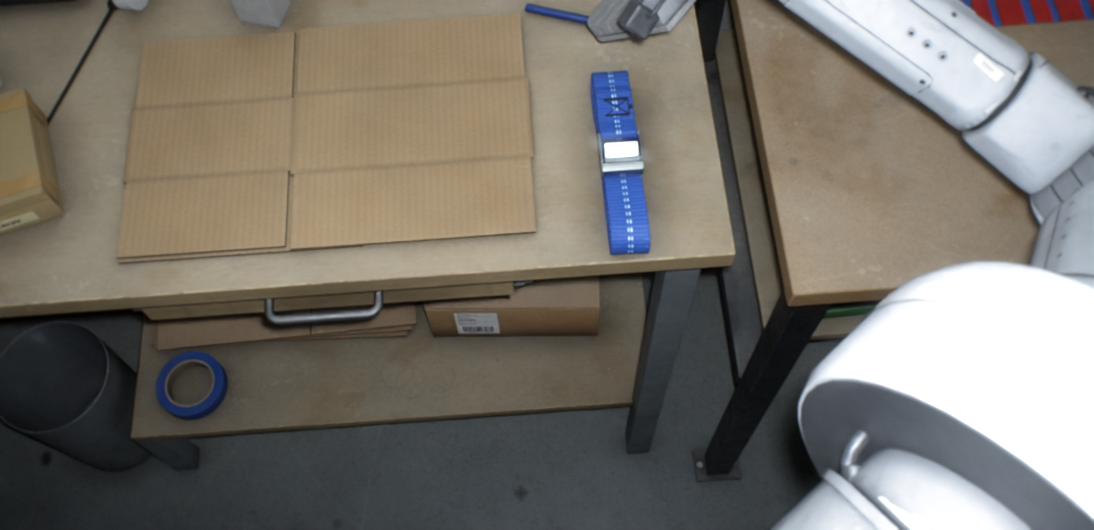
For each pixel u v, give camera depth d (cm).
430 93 112.8
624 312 174.8
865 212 105.9
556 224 106.2
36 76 116.1
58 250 106.3
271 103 112.8
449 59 114.7
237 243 105.3
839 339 195.2
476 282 106.3
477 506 183.2
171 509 184.3
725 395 191.0
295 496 184.8
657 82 113.6
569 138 110.7
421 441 188.6
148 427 168.1
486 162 108.8
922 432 42.1
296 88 114.0
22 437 190.9
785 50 115.0
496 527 181.5
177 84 114.2
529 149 109.4
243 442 189.4
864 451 47.9
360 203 107.0
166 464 188.0
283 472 186.8
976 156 108.4
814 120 110.9
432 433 189.2
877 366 43.0
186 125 111.8
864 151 109.1
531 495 183.8
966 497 41.2
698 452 186.0
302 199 107.4
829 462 52.2
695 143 110.0
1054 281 42.1
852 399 45.3
